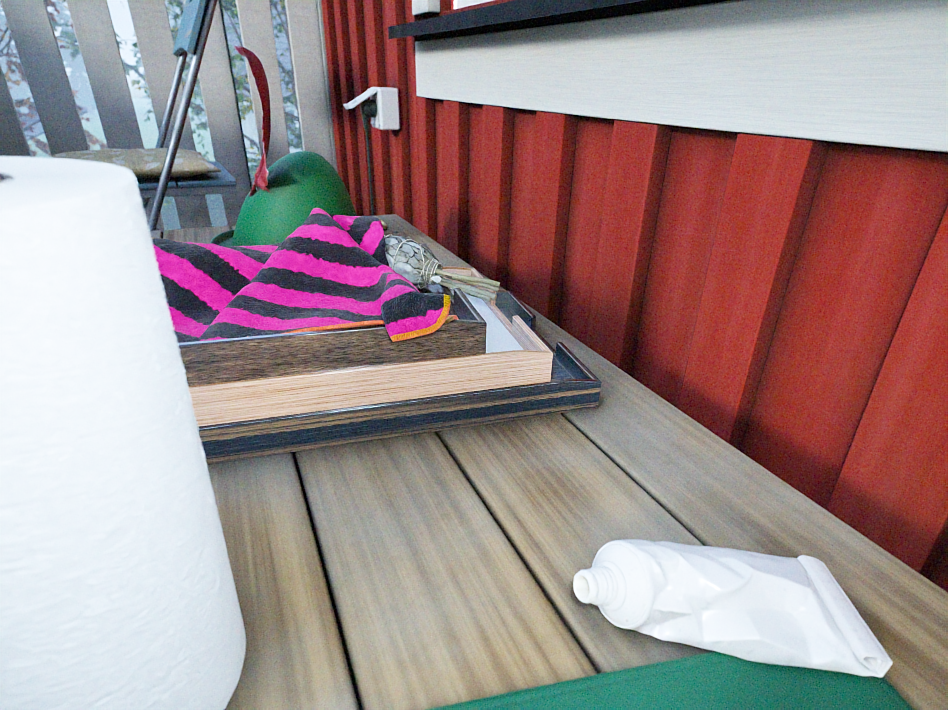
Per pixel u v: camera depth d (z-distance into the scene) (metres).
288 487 0.348
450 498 0.341
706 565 0.258
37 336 0.135
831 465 0.479
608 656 0.251
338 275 0.443
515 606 0.273
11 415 0.135
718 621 0.249
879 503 0.426
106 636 0.172
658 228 0.615
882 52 0.375
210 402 0.352
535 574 0.293
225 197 1.909
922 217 0.389
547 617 0.268
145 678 0.187
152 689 0.191
